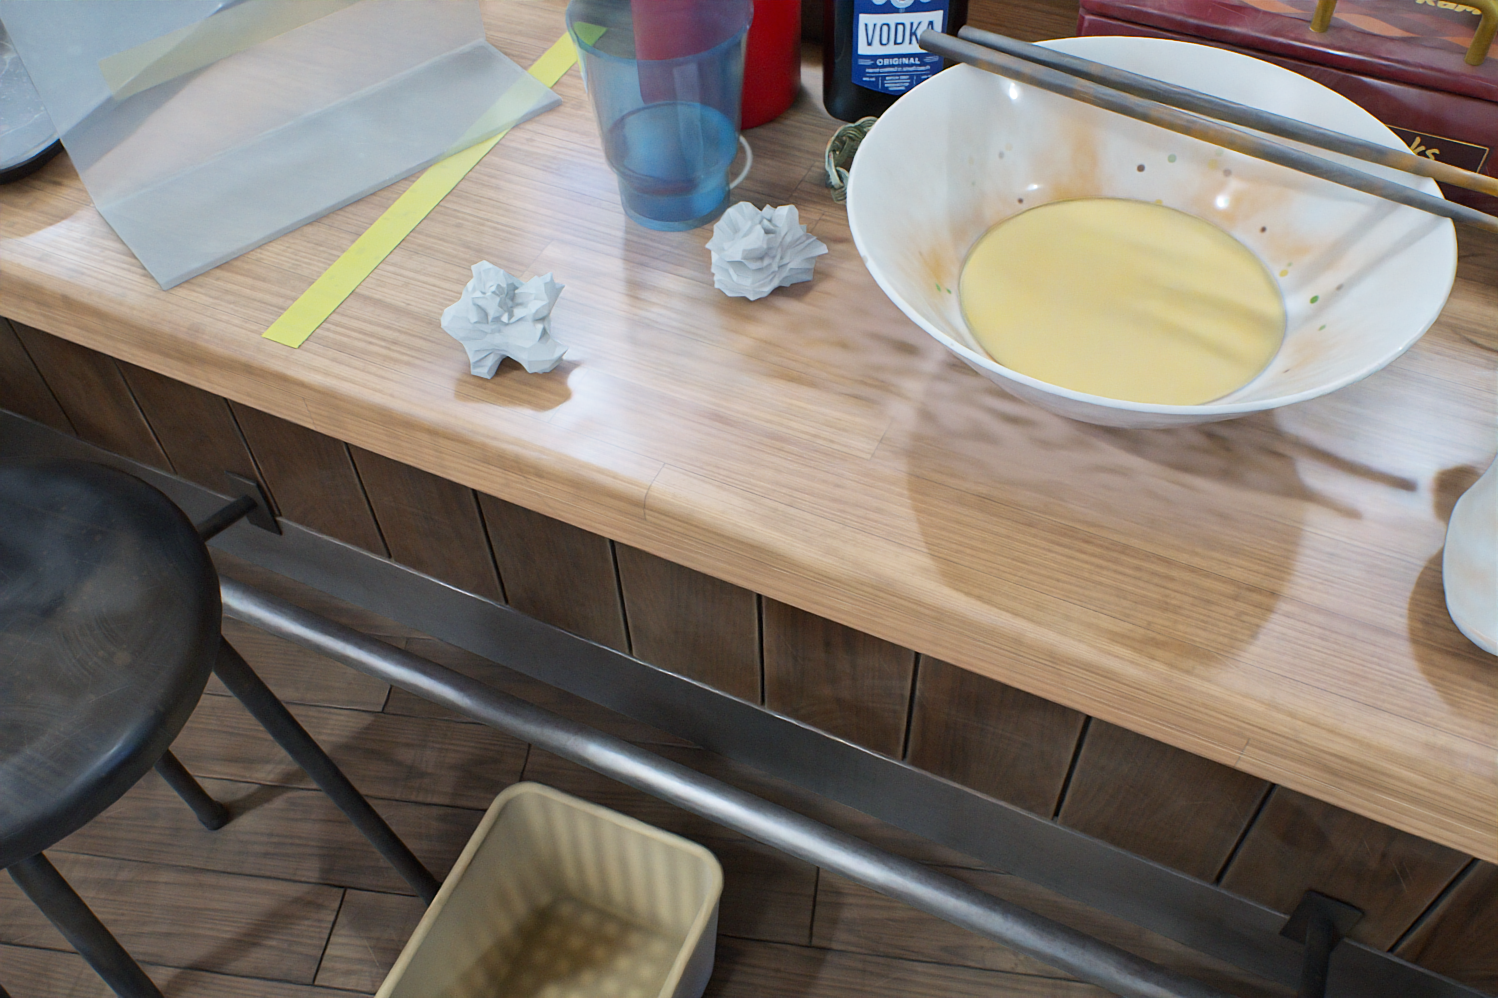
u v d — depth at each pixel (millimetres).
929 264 513
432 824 1394
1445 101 542
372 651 1260
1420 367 522
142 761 793
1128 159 551
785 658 1231
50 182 622
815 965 1290
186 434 1441
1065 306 513
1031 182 551
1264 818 1083
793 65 626
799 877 1346
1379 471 490
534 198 604
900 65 603
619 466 502
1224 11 565
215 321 559
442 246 585
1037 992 1268
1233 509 481
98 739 775
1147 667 442
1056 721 1112
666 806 1400
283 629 1288
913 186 518
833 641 1173
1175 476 491
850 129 601
